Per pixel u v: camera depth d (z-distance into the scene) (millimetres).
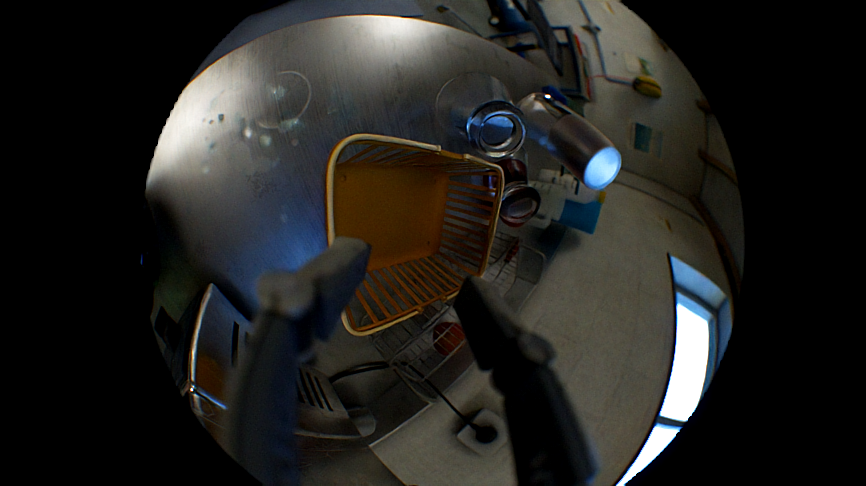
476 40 165
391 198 191
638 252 491
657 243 482
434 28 122
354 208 166
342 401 237
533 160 416
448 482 140
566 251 604
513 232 459
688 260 319
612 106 999
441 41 139
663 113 503
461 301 68
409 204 210
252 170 87
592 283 467
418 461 190
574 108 653
